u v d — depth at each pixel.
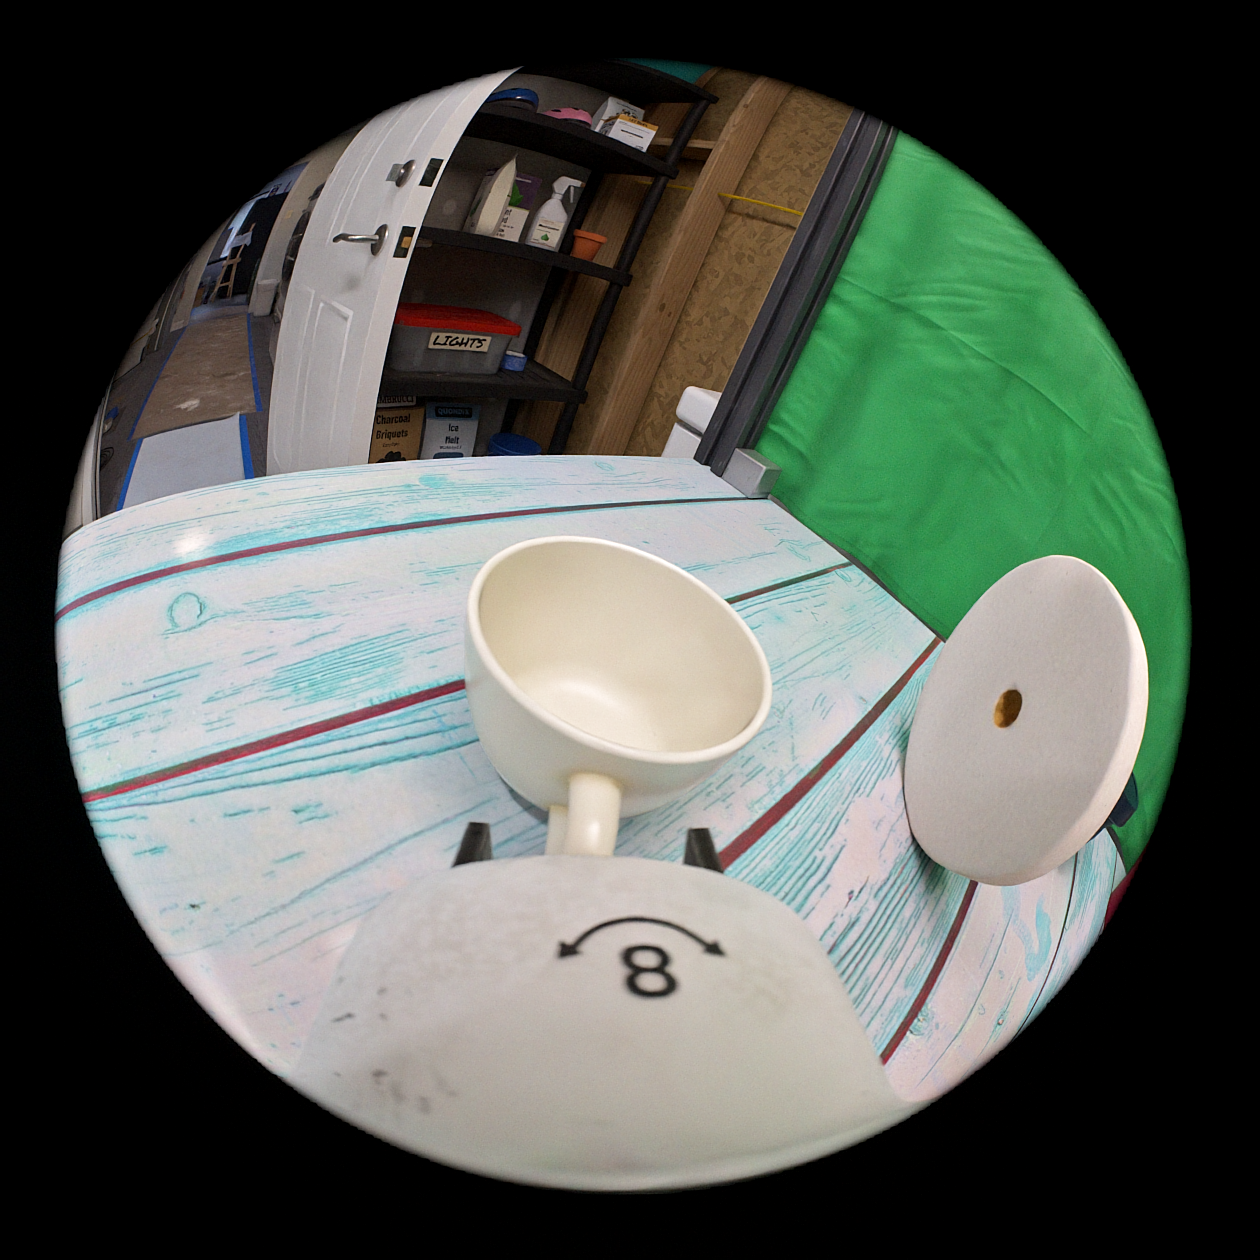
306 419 0.975
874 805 0.221
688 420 0.726
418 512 0.274
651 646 0.203
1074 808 0.119
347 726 0.161
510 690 0.118
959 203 0.257
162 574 0.167
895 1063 0.114
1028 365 0.293
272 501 0.235
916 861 0.200
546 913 0.051
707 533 0.384
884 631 0.374
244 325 3.084
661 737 0.195
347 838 0.132
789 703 0.260
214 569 0.184
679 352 1.514
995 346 0.318
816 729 0.251
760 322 0.423
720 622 0.184
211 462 1.509
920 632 0.404
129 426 1.464
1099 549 0.291
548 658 0.201
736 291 1.309
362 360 0.724
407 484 0.293
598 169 1.263
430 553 0.250
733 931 0.052
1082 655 0.143
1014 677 0.184
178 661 0.144
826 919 0.165
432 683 0.190
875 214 0.335
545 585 0.185
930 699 0.245
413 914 0.053
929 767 0.222
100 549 0.151
